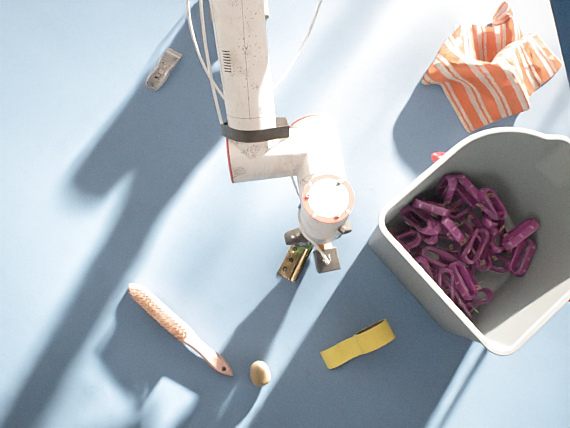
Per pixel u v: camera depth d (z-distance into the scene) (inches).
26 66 43.67
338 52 44.18
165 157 41.82
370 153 42.02
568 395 37.66
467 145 31.70
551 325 38.84
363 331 38.27
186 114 42.72
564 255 33.21
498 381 37.86
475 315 37.71
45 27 44.56
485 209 36.91
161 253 39.94
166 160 41.76
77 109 42.76
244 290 39.31
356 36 44.56
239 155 29.25
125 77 43.49
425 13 45.15
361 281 39.53
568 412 37.38
